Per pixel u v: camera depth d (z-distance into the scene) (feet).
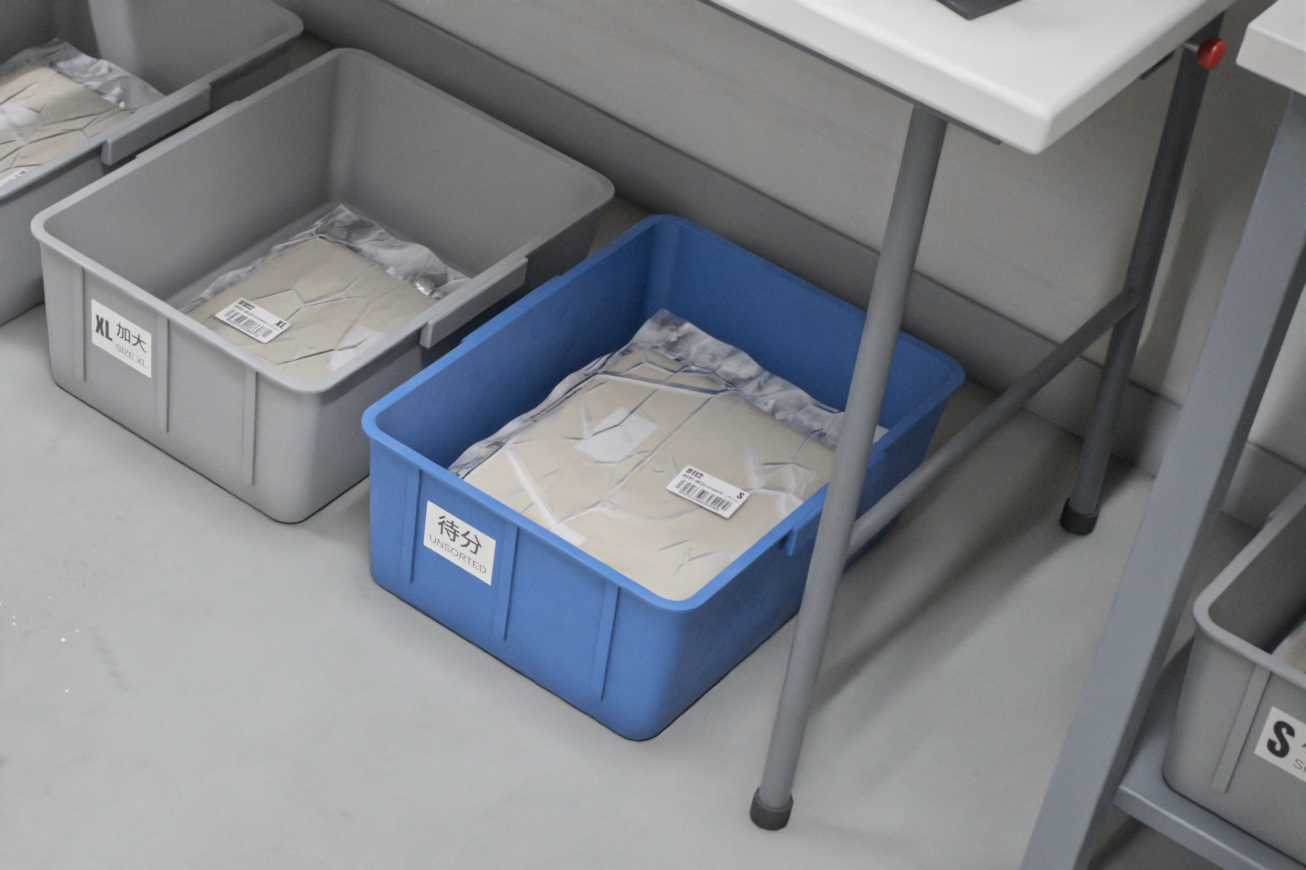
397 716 7.931
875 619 8.430
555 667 7.977
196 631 8.105
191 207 9.097
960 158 9.020
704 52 9.465
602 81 9.793
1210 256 8.617
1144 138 8.578
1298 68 5.887
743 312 8.846
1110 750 7.130
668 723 7.983
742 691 8.144
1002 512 8.858
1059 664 8.362
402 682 8.034
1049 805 7.337
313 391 8.071
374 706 7.952
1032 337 9.120
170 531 8.410
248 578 8.292
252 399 8.226
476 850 7.586
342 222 9.631
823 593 7.285
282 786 7.690
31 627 8.050
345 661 8.074
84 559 8.282
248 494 8.492
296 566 8.351
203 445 8.512
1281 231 6.191
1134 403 8.990
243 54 9.717
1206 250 8.616
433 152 9.367
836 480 7.097
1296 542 7.466
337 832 7.585
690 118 9.625
